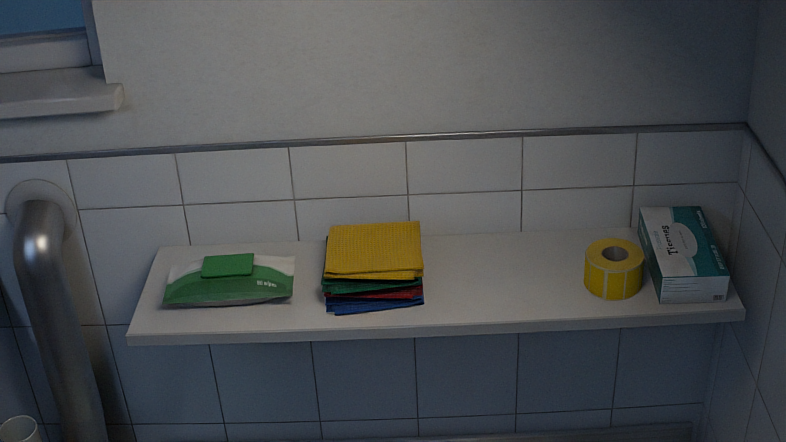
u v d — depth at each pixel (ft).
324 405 6.325
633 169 5.408
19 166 5.465
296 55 5.126
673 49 5.058
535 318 4.913
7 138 5.395
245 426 6.435
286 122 5.325
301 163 5.430
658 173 5.417
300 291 5.242
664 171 5.410
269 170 5.455
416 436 6.451
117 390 6.304
